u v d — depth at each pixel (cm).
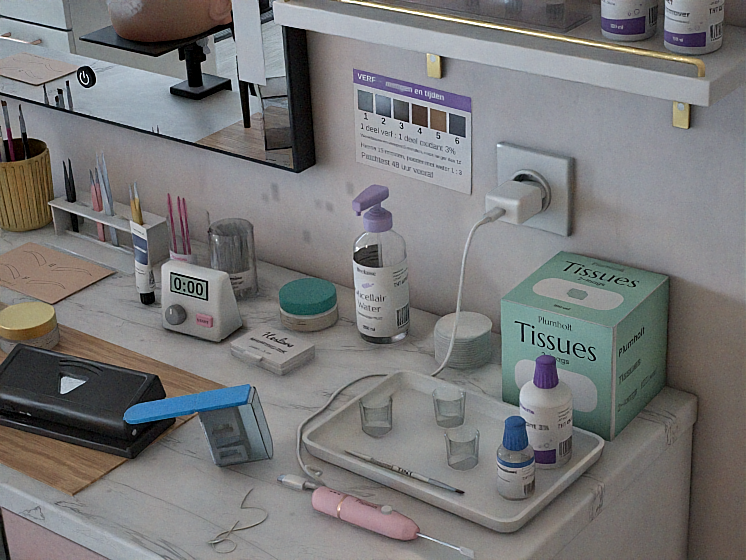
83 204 199.2
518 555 129.2
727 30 131.3
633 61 125.7
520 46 130.6
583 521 136.1
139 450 145.2
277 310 170.2
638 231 147.1
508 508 134.3
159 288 176.5
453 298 165.4
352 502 133.5
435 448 143.2
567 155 148.8
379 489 138.7
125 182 192.1
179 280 164.3
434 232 163.4
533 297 143.9
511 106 150.6
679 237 144.5
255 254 182.4
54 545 142.1
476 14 139.1
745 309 143.2
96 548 137.1
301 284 167.7
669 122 140.3
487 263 160.5
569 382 143.4
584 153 147.5
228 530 134.3
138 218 180.1
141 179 189.9
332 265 175.0
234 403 138.7
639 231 147.1
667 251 146.0
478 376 155.3
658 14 136.2
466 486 137.6
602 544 141.4
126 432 144.1
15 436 149.5
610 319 139.4
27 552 145.7
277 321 167.9
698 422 151.7
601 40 130.8
